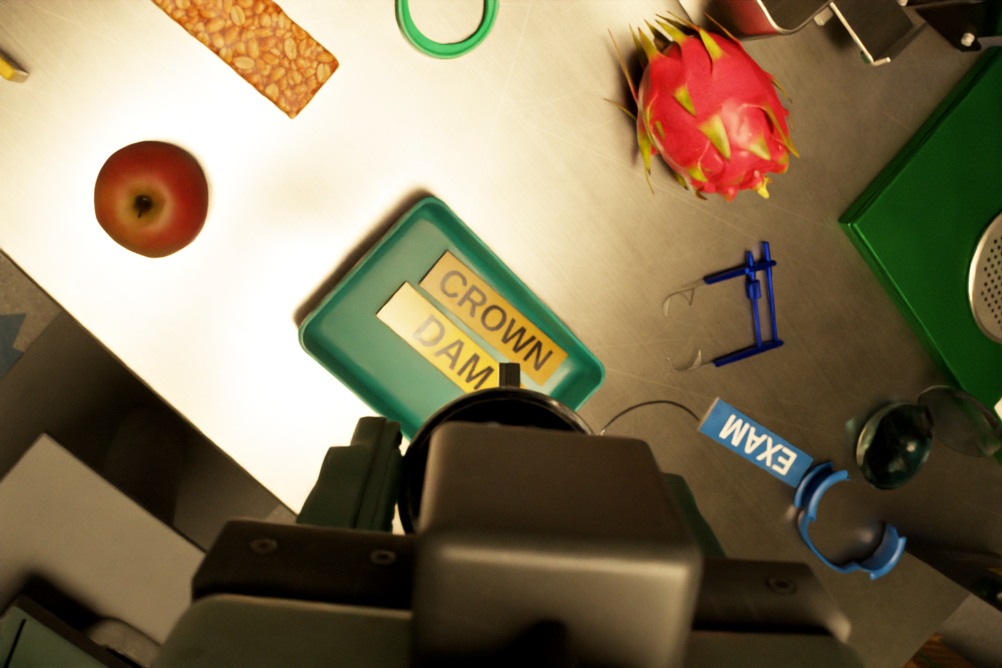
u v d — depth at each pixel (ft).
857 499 2.263
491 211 1.762
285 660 0.319
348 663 0.323
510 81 1.708
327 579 0.384
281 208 1.633
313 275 1.682
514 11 1.676
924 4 1.873
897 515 2.328
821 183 1.989
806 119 1.936
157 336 1.617
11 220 1.485
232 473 4.603
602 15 1.732
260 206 1.620
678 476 0.628
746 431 2.082
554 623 0.300
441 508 0.311
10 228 1.488
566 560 0.297
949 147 2.011
